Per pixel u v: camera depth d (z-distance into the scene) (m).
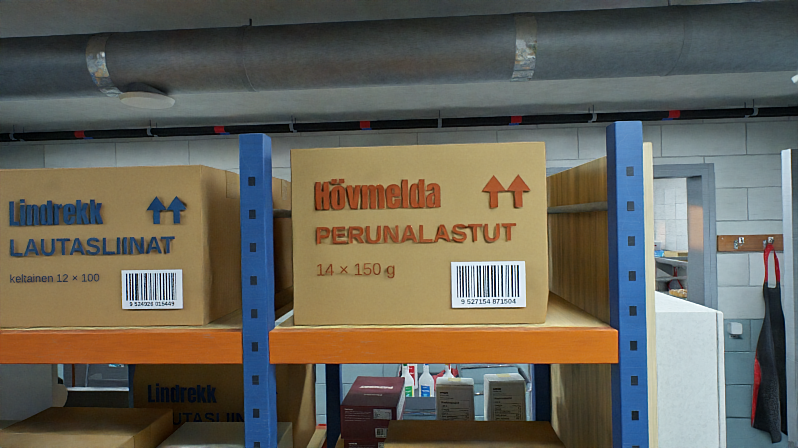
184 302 0.749
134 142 3.079
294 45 1.385
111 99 2.410
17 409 1.051
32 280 0.761
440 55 1.369
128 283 0.750
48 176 0.760
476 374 2.937
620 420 0.671
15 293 0.763
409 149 0.724
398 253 0.724
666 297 0.809
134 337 0.717
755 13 1.308
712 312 0.685
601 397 0.855
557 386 1.150
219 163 3.043
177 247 0.749
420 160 0.723
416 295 0.723
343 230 0.730
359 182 0.728
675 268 4.429
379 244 0.726
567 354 0.675
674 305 0.736
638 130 0.667
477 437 0.859
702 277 2.855
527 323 0.716
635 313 0.667
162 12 1.437
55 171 0.760
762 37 1.307
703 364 0.685
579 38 1.335
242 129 2.850
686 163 2.857
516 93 2.452
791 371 1.718
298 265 0.735
